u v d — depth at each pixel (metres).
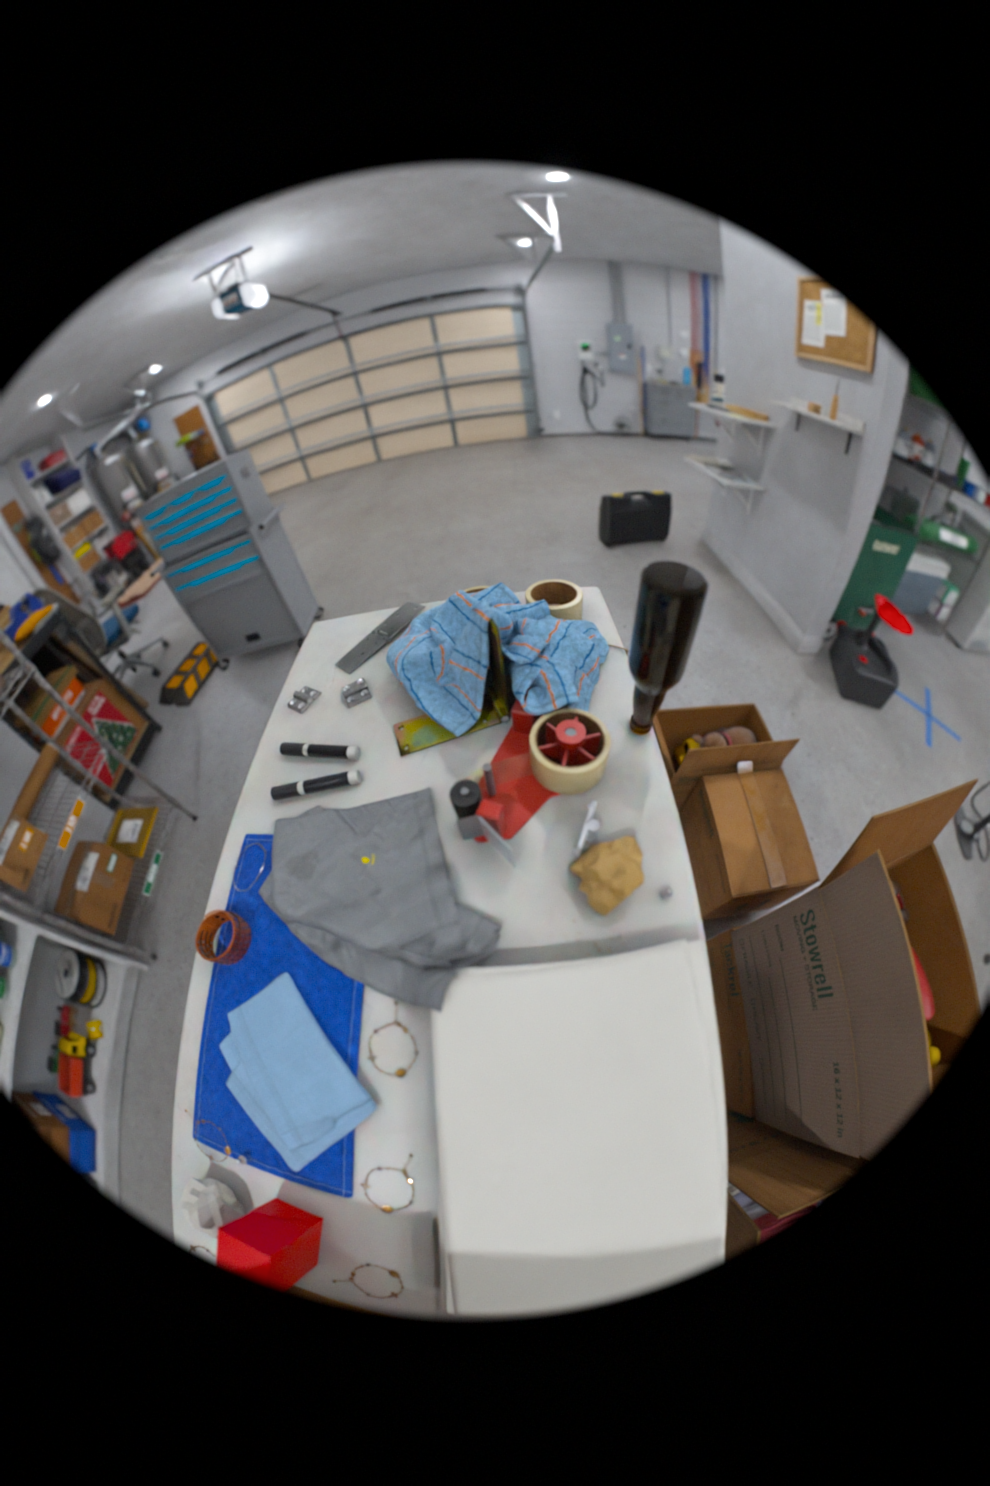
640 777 0.449
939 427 0.697
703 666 1.513
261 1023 0.320
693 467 3.362
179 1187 0.184
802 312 0.584
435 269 2.713
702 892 0.904
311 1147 0.233
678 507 2.603
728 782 0.905
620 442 4.251
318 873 0.419
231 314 1.556
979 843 0.698
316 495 4.433
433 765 0.510
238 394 3.925
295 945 0.381
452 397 4.324
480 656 0.458
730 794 0.884
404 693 0.602
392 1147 0.242
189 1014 0.335
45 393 1.369
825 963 0.349
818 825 1.001
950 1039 0.197
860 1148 0.149
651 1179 0.170
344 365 3.833
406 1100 0.273
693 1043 0.241
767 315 0.773
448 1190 0.191
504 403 4.380
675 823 0.406
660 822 0.410
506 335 3.538
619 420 4.300
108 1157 0.494
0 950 0.519
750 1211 0.253
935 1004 0.261
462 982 0.314
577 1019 0.277
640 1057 0.245
